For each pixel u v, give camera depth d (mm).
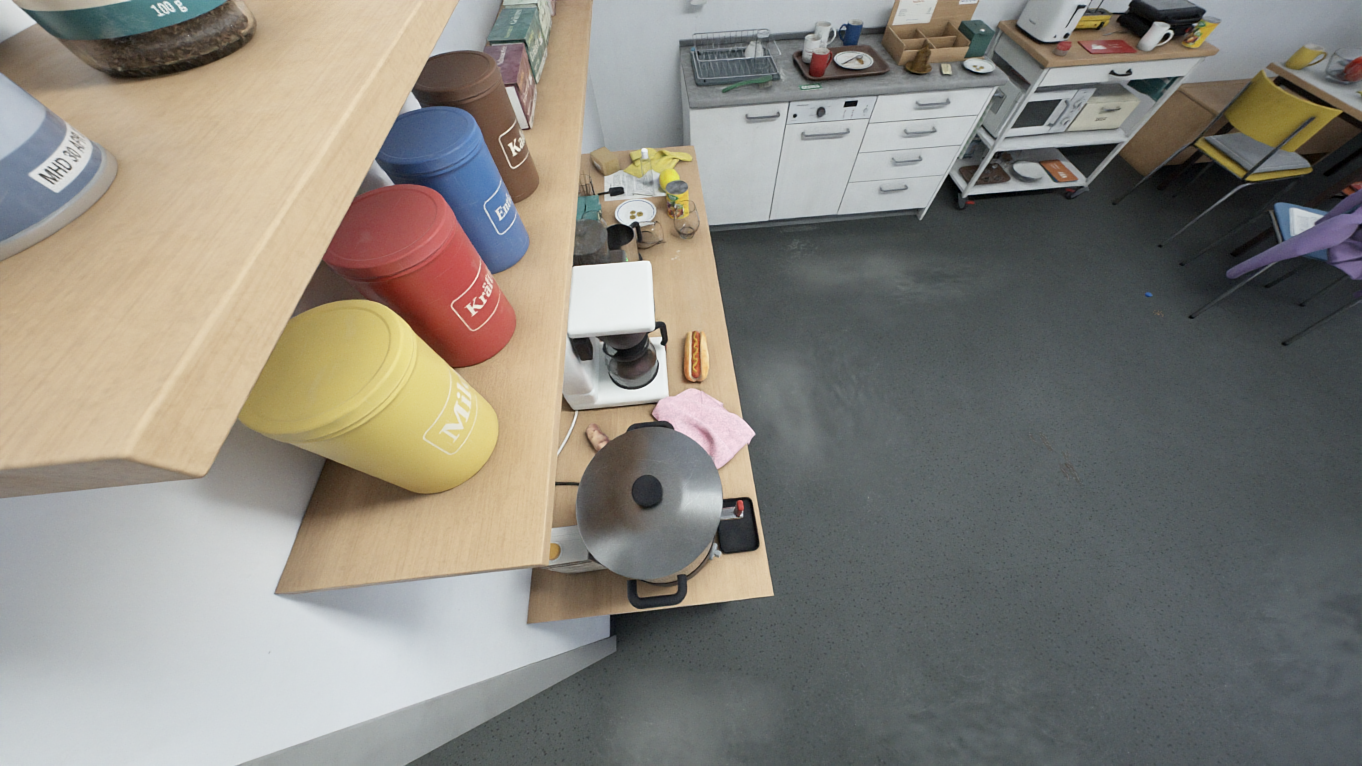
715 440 934
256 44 205
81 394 100
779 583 1600
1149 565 1607
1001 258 2491
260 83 183
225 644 290
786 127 2065
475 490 364
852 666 1459
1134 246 2522
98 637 229
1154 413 1942
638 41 2164
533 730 1385
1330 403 1950
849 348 2170
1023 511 1722
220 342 113
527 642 782
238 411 116
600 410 1019
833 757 1335
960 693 1413
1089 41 2057
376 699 416
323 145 156
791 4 2093
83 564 226
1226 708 1379
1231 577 1580
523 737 1376
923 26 2110
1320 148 2784
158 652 254
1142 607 1534
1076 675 1433
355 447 265
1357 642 1466
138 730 242
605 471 586
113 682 233
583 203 1347
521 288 490
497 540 342
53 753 210
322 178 153
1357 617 1504
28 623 206
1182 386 2013
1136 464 1816
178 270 122
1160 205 2715
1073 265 2449
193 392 106
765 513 1739
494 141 501
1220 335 2166
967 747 1341
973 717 1380
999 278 2407
